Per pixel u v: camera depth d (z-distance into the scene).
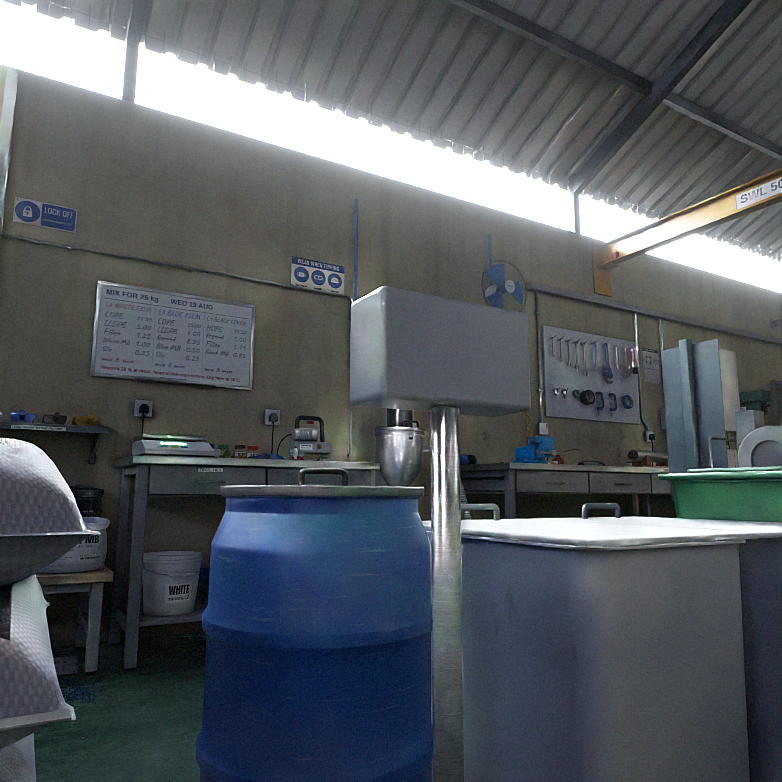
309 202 3.928
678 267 5.789
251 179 3.750
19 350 3.019
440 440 0.809
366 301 0.793
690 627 1.071
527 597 1.094
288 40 3.887
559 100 4.694
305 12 3.769
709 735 1.063
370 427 3.933
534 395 4.670
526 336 0.869
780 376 6.422
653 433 5.236
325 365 3.832
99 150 3.330
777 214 6.410
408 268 4.244
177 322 3.404
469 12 3.978
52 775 1.620
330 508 0.960
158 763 1.695
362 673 0.916
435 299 0.798
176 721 2.004
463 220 4.548
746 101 5.060
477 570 1.219
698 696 1.061
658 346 5.487
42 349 3.069
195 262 3.511
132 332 3.280
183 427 3.358
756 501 1.688
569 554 1.015
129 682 2.409
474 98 4.510
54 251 3.155
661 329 5.502
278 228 3.796
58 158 3.223
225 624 0.952
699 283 5.923
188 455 2.820
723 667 1.101
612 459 5.002
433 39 4.105
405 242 4.260
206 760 0.945
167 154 3.513
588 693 0.974
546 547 1.061
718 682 1.090
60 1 3.450
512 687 1.113
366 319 0.789
